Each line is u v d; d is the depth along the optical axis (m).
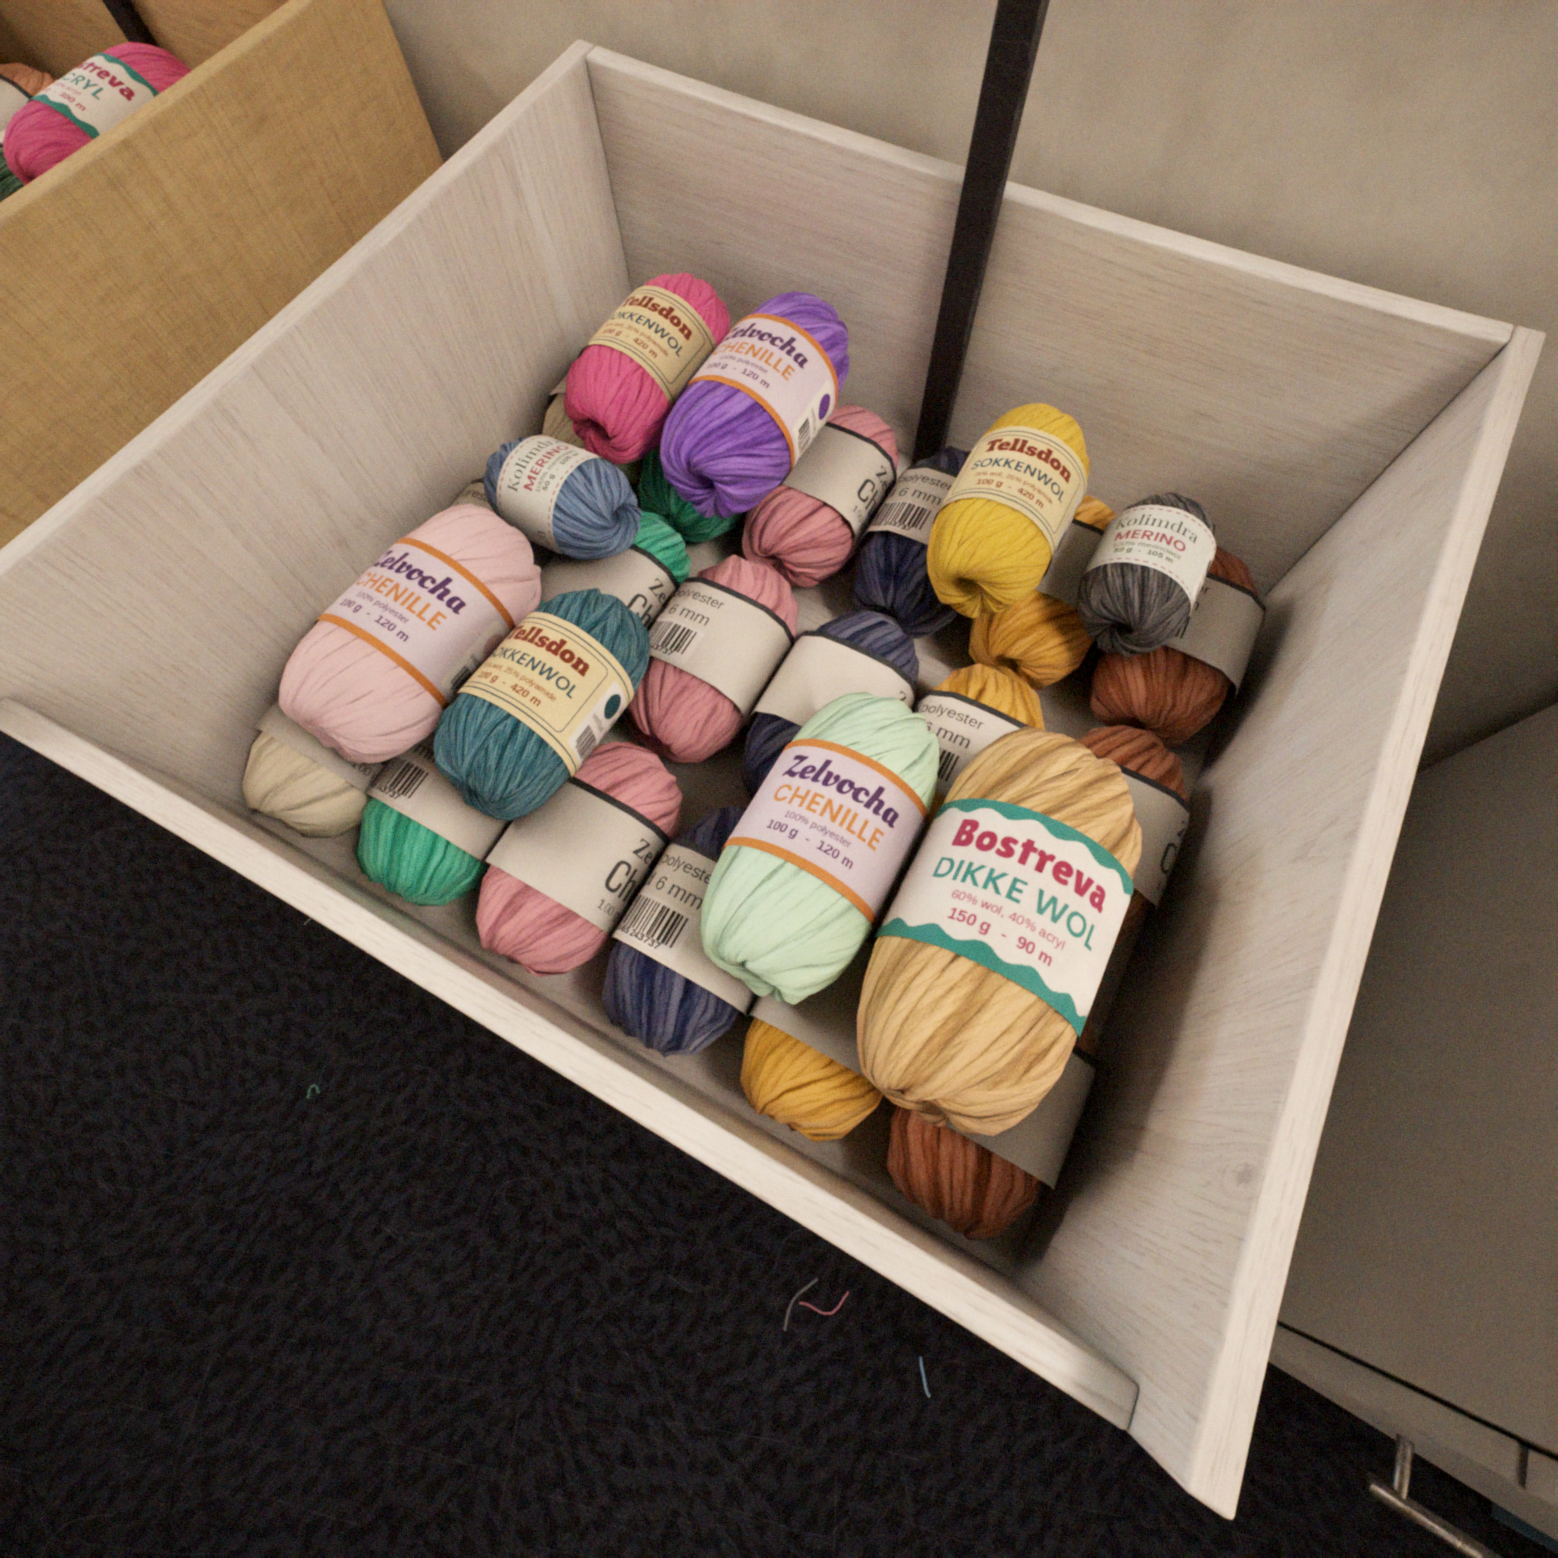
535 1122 0.959
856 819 0.390
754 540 0.580
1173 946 0.453
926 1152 0.411
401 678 0.439
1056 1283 0.388
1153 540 0.478
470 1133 0.955
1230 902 0.406
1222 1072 0.331
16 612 0.385
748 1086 0.440
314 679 0.428
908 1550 0.805
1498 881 0.552
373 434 0.516
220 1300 0.894
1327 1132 0.593
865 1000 0.371
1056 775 0.388
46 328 0.507
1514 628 0.589
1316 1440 0.838
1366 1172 0.538
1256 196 0.450
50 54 0.826
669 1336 0.874
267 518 0.476
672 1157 0.943
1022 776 0.389
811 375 0.525
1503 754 0.612
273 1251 0.910
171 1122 0.965
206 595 0.463
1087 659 0.577
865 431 0.595
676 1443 0.838
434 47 0.630
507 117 0.512
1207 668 0.515
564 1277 0.896
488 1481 0.829
